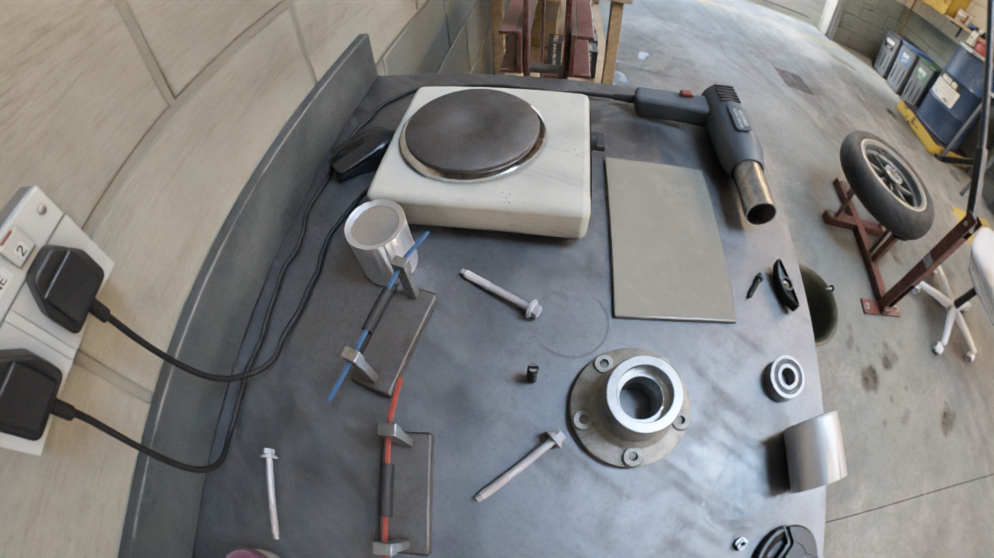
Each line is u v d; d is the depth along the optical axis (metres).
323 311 0.400
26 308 0.113
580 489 0.306
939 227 1.599
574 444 0.328
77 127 0.155
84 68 0.147
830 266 1.460
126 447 0.211
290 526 0.280
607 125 0.547
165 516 0.224
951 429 0.945
